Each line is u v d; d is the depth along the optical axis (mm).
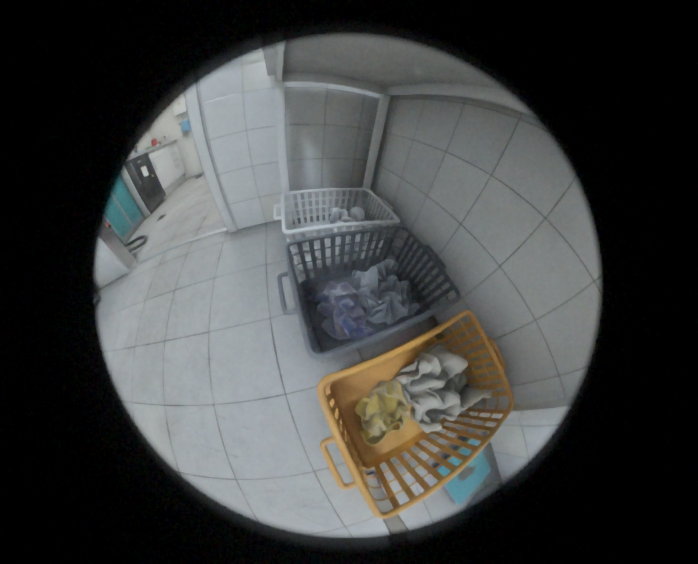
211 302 565
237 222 821
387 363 530
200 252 721
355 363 524
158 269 598
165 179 1143
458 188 392
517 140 148
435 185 475
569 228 119
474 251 414
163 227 844
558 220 141
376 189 852
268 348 510
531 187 178
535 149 119
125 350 278
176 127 867
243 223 848
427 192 525
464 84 136
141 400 206
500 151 208
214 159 461
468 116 223
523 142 137
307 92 371
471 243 418
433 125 348
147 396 234
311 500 203
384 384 465
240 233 845
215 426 297
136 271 543
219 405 348
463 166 338
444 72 124
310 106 438
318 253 660
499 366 300
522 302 279
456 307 536
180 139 1095
